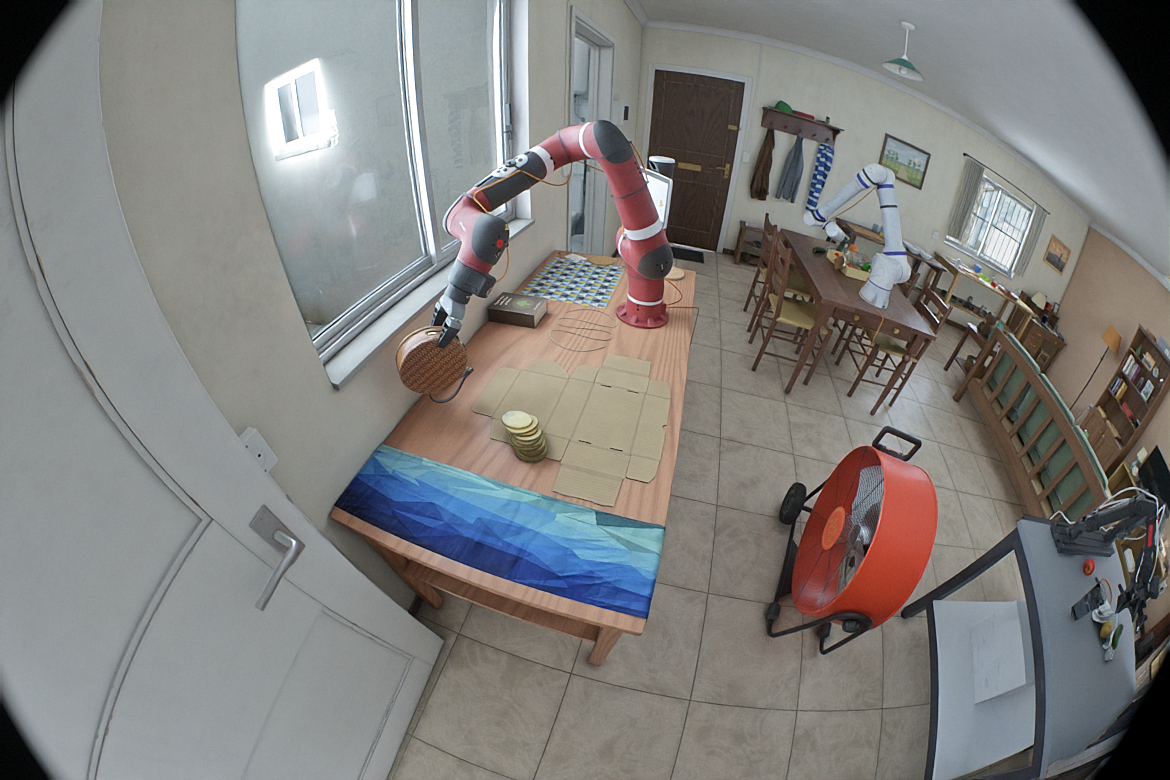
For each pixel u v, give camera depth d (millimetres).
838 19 1289
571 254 1912
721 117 3089
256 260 486
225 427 372
